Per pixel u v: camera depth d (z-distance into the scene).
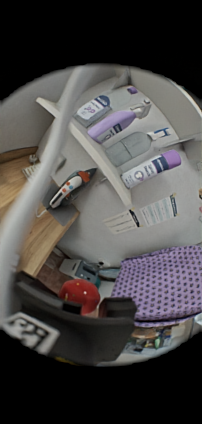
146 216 0.450
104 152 0.226
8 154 0.182
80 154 0.347
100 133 0.179
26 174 0.316
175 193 0.319
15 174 0.259
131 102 0.125
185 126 0.079
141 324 0.135
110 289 1.087
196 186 0.245
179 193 0.311
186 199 0.309
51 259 0.990
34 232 0.297
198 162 0.176
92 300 0.087
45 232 0.341
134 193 0.398
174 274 0.268
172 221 0.412
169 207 0.372
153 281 0.319
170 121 0.122
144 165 0.198
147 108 0.089
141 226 0.501
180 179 0.272
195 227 0.364
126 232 0.569
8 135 0.098
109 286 1.147
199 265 0.188
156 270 0.364
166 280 0.276
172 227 0.434
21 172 0.290
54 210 0.414
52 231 0.373
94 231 0.656
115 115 0.128
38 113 0.117
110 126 0.158
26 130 0.163
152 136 0.138
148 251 0.635
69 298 0.080
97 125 0.160
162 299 0.206
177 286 0.208
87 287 0.101
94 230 0.649
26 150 0.279
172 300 0.167
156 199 0.377
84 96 0.124
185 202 0.320
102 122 0.151
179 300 0.141
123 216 0.496
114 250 0.747
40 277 0.744
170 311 0.121
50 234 0.359
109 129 0.168
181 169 0.244
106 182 0.406
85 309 0.074
